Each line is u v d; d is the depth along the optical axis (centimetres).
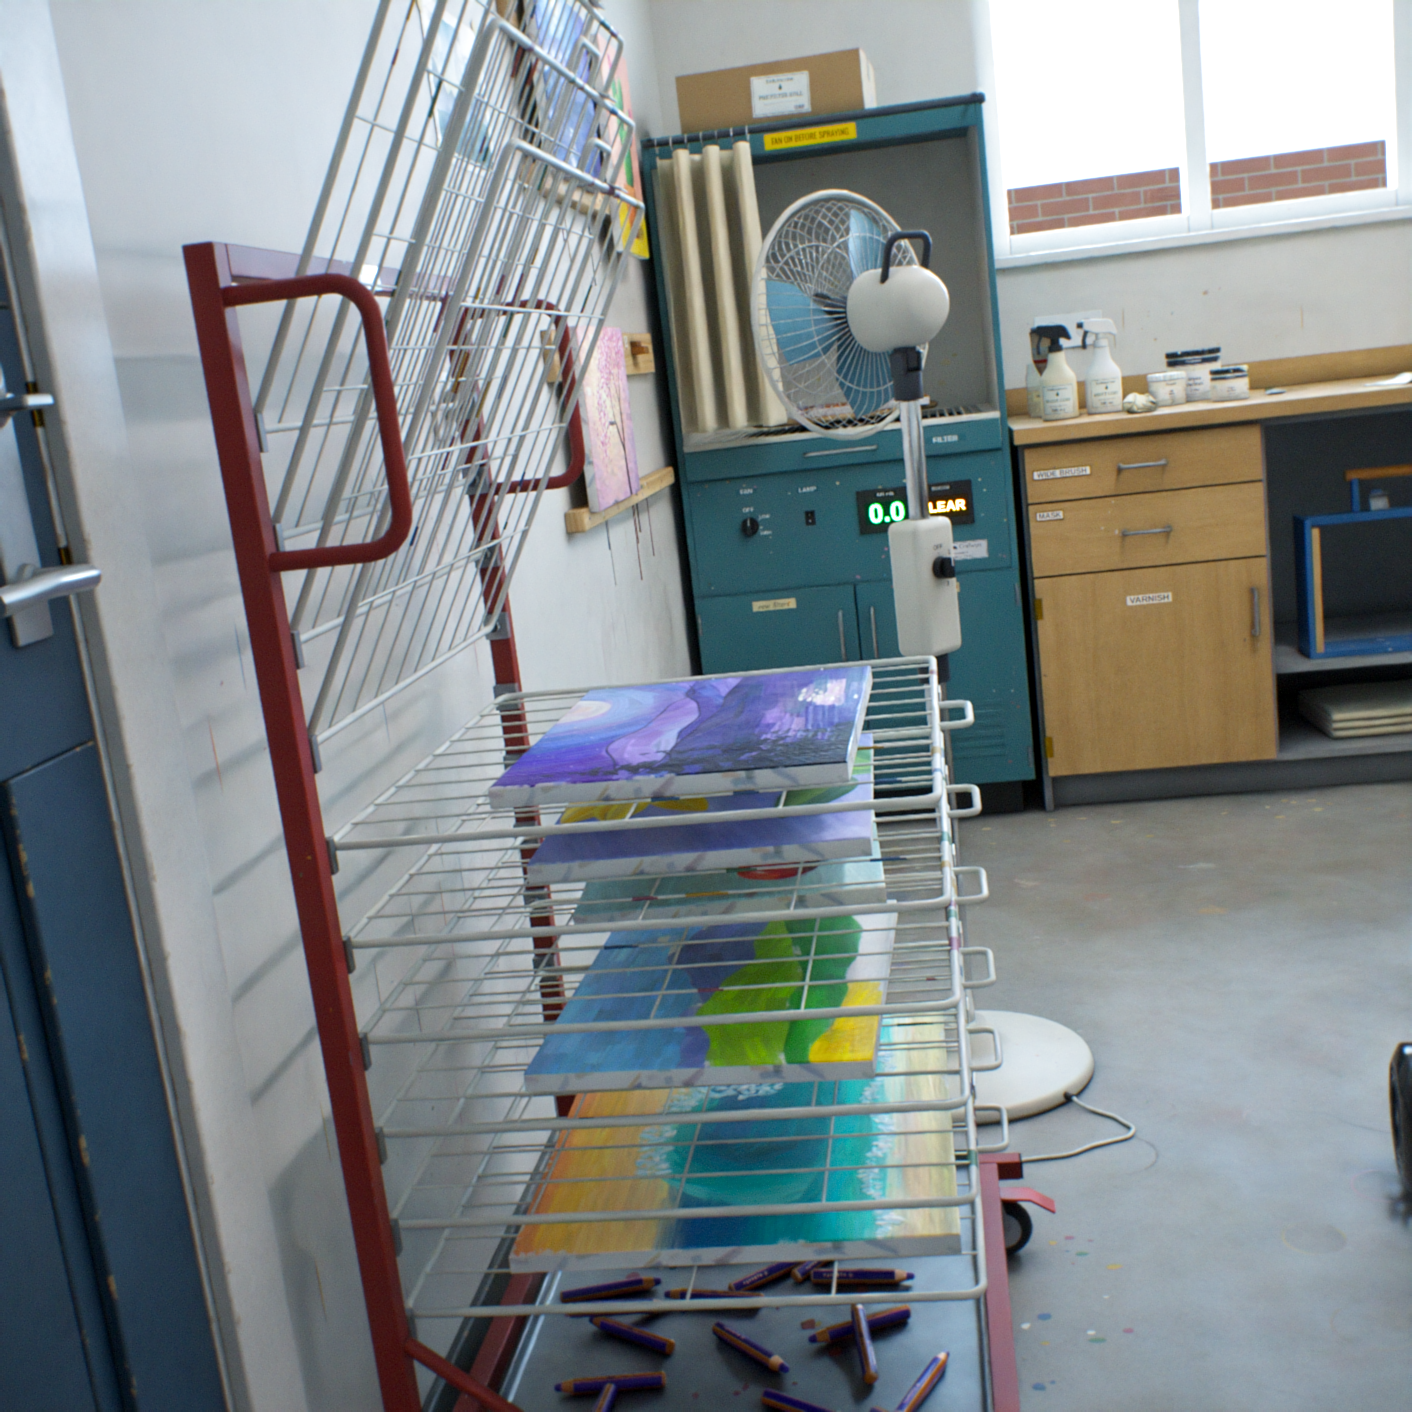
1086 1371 177.1
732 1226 145.8
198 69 142.8
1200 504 363.8
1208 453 361.3
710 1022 132.2
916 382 230.9
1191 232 422.2
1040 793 400.9
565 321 163.7
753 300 227.9
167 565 129.0
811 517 373.8
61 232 113.8
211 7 146.7
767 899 155.0
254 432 124.1
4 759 104.6
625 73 336.4
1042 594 372.4
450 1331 179.0
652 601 343.7
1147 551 367.4
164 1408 117.2
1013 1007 275.2
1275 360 411.5
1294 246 406.8
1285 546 419.8
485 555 188.0
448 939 133.6
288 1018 144.2
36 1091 107.0
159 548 127.9
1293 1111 228.6
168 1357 118.4
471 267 122.0
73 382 113.7
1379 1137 218.8
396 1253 138.4
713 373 365.4
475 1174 165.2
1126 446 363.2
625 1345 168.7
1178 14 411.7
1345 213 416.7
